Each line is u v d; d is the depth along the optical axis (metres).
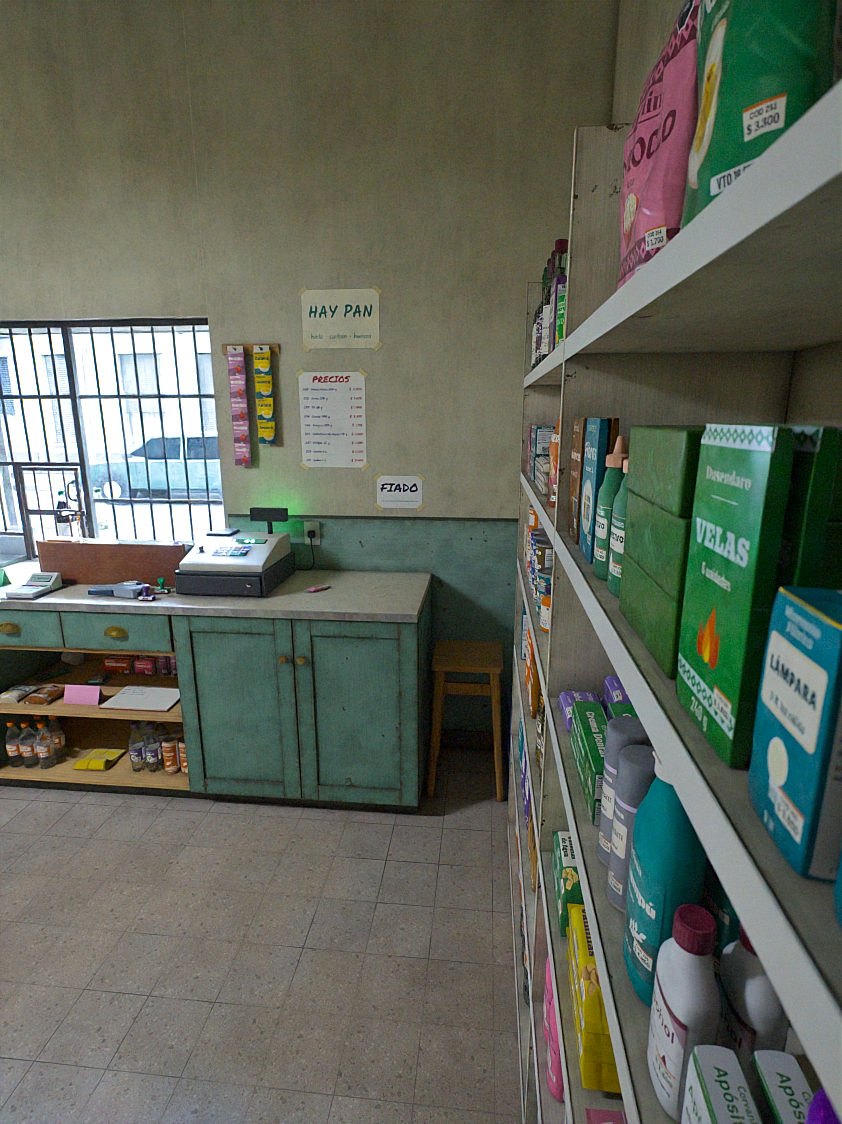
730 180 0.351
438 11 2.271
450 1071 1.525
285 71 2.370
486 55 2.289
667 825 0.470
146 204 2.540
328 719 2.377
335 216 2.476
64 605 2.353
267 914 2.004
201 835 2.379
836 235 0.307
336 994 1.728
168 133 2.466
